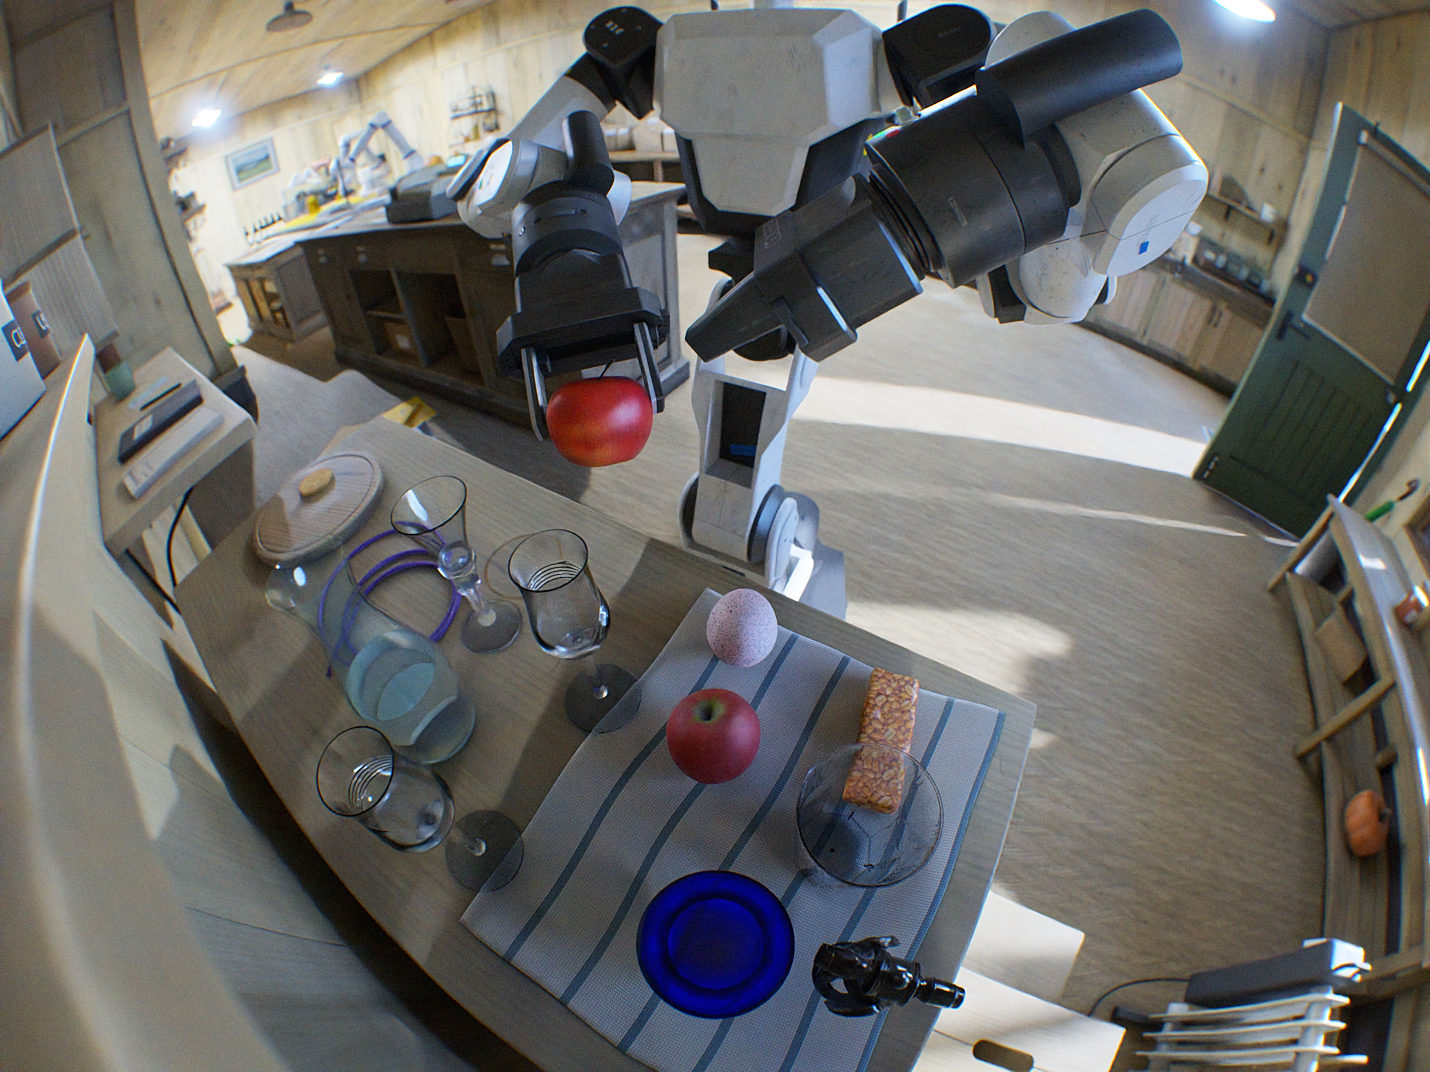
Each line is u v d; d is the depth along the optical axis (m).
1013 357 2.763
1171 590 1.556
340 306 2.470
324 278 2.351
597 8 3.470
